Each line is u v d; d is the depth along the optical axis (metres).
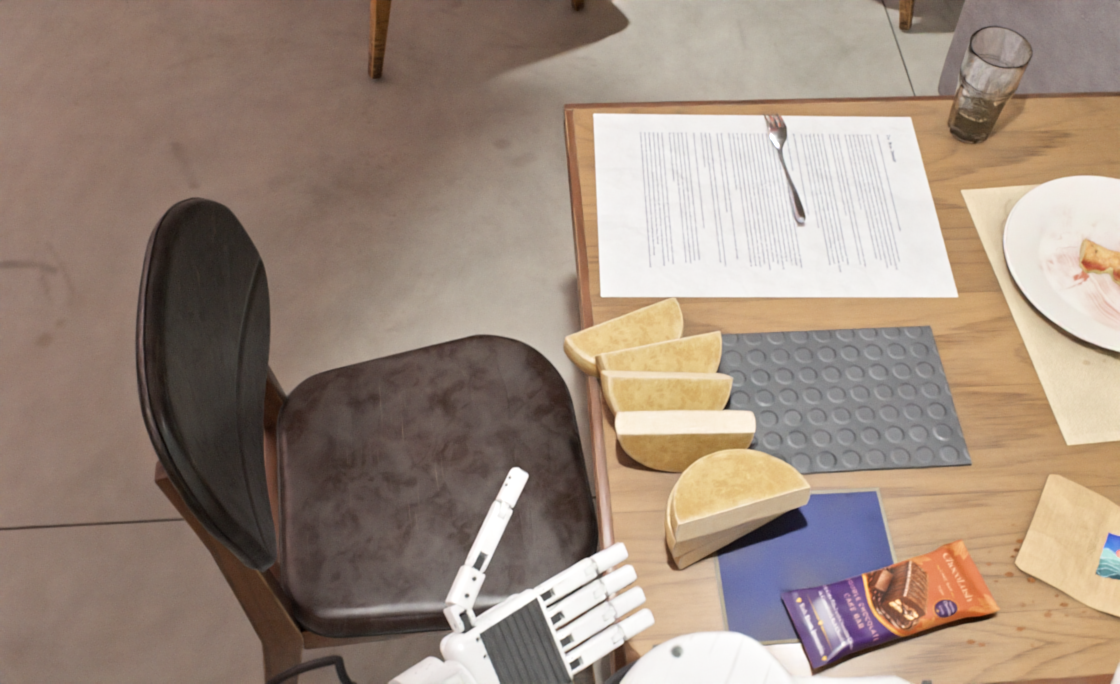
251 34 2.683
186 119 2.514
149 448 2.044
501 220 2.394
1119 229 1.429
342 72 2.625
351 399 1.578
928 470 1.225
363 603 1.410
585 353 1.254
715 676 0.603
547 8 2.791
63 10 2.697
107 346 2.164
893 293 1.362
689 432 1.154
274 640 1.438
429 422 1.558
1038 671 1.103
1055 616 1.137
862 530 1.177
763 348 1.301
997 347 1.324
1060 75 1.929
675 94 2.639
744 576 1.141
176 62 2.616
